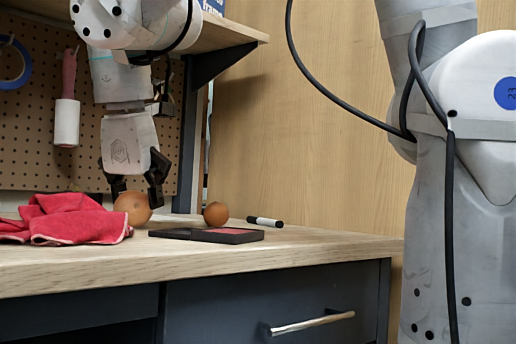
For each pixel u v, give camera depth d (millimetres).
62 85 1190
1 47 1046
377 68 1133
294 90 1306
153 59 876
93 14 670
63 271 500
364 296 941
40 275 484
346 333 902
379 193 1110
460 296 461
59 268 497
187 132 1433
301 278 810
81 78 1223
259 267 697
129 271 553
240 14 1474
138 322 659
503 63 449
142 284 606
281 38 1350
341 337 891
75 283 509
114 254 558
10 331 500
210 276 676
